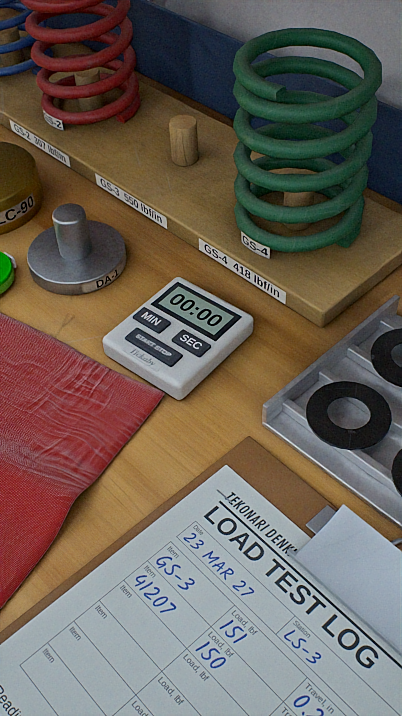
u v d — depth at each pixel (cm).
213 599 40.2
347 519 41.8
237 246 56.7
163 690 37.3
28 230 61.5
